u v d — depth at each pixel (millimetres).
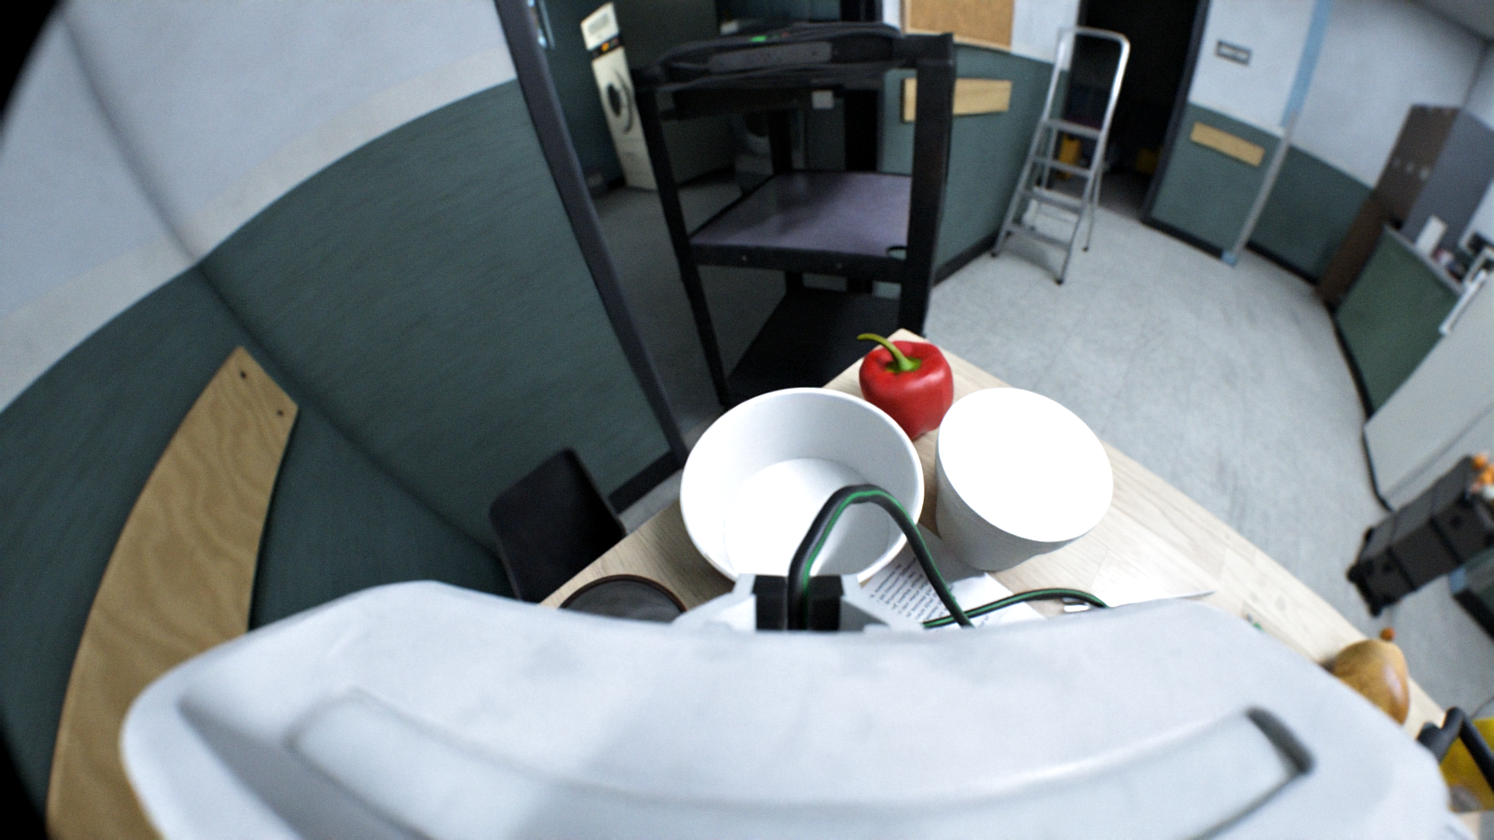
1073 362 1431
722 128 3511
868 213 880
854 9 791
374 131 340
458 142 442
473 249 556
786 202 978
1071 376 1380
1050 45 1415
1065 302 1719
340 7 199
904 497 251
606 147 3680
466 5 320
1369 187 1050
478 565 776
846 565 267
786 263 779
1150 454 1102
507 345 694
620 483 1118
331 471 426
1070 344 1506
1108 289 1792
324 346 428
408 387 577
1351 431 954
